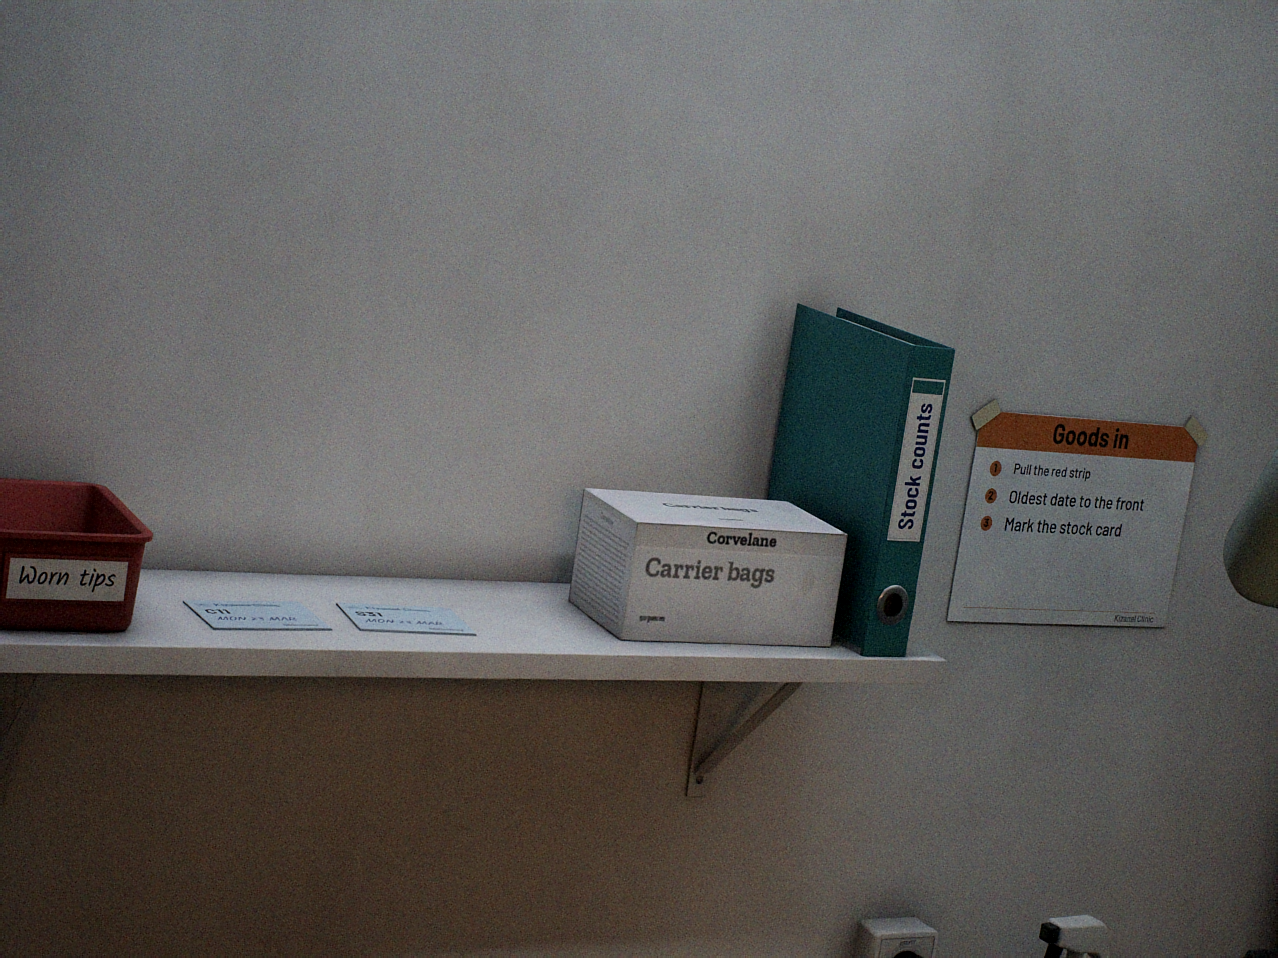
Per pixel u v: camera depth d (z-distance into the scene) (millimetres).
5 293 1948
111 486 2025
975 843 2562
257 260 2043
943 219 2369
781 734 2410
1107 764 2627
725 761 2385
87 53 1938
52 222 1954
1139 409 2540
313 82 2033
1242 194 2544
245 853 2157
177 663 1852
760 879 2437
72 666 1813
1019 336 2444
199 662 1861
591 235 2189
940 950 2571
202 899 2147
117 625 1853
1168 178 2492
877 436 2164
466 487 2184
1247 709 2710
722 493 2315
